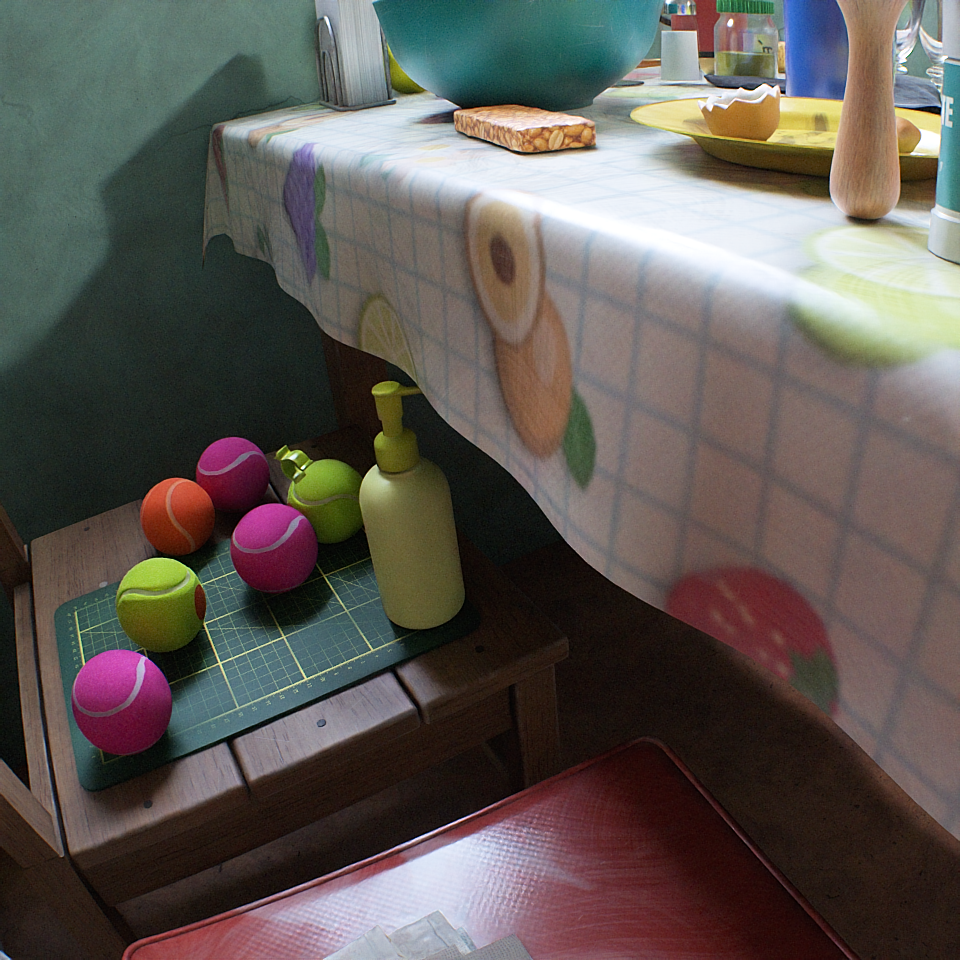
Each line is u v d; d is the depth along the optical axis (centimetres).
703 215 27.1
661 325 24.8
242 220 72.0
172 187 82.1
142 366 89.3
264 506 58.5
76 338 83.2
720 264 22.5
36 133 70.1
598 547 30.3
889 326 18.2
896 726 20.9
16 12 61.2
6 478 84.6
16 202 72.3
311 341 100.4
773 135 40.3
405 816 94.9
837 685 23.0
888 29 22.4
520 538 135.5
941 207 22.1
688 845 41.0
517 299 32.0
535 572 133.8
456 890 39.7
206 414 96.8
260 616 58.1
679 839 41.4
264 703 50.7
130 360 88.1
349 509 62.0
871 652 21.1
